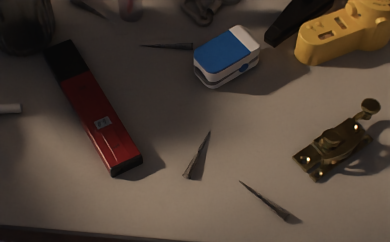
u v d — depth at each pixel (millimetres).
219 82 584
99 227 515
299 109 581
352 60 613
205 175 543
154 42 622
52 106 579
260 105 583
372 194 535
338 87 595
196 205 527
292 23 615
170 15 642
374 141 564
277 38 616
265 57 614
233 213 524
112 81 596
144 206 526
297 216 523
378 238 513
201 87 593
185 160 550
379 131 569
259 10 647
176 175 542
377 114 579
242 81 598
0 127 566
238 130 568
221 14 643
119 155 536
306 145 560
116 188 535
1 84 592
